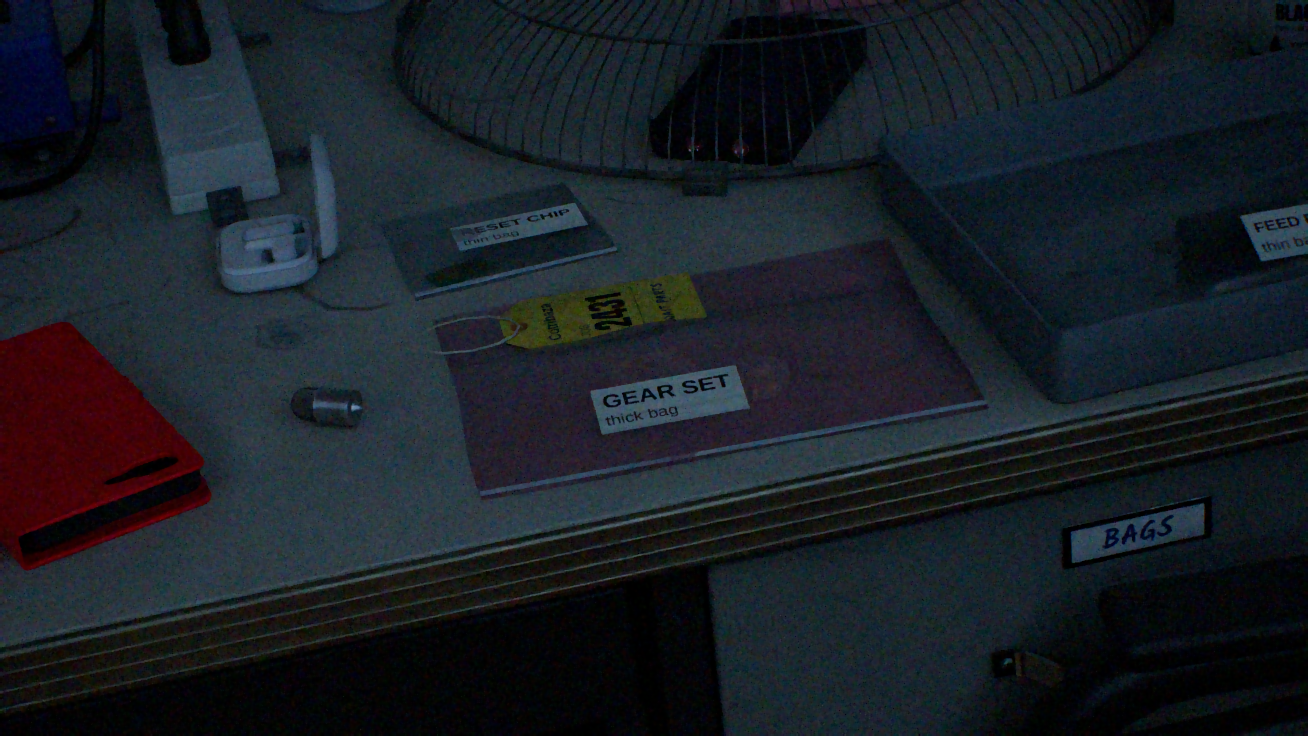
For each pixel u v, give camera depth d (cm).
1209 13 146.6
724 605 115.8
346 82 151.7
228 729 113.5
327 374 123.0
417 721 115.3
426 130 144.9
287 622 108.8
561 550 109.9
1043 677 119.6
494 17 157.5
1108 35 145.6
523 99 146.9
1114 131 132.6
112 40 161.1
